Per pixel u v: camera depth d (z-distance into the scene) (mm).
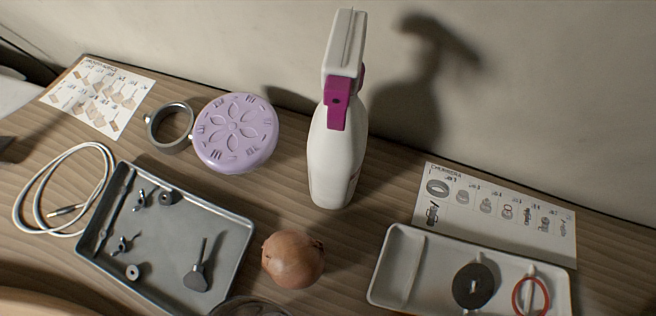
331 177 321
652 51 209
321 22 328
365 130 322
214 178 440
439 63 319
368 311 360
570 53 231
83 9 433
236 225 407
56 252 369
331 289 374
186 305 349
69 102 505
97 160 446
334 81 186
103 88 521
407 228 395
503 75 293
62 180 425
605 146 304
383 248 381
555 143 339
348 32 206
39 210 399
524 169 414
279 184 439
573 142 322
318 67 396
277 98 491
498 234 406
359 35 205
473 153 433
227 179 440
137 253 377
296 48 378
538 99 296
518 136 362
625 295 361
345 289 374
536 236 401
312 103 471
